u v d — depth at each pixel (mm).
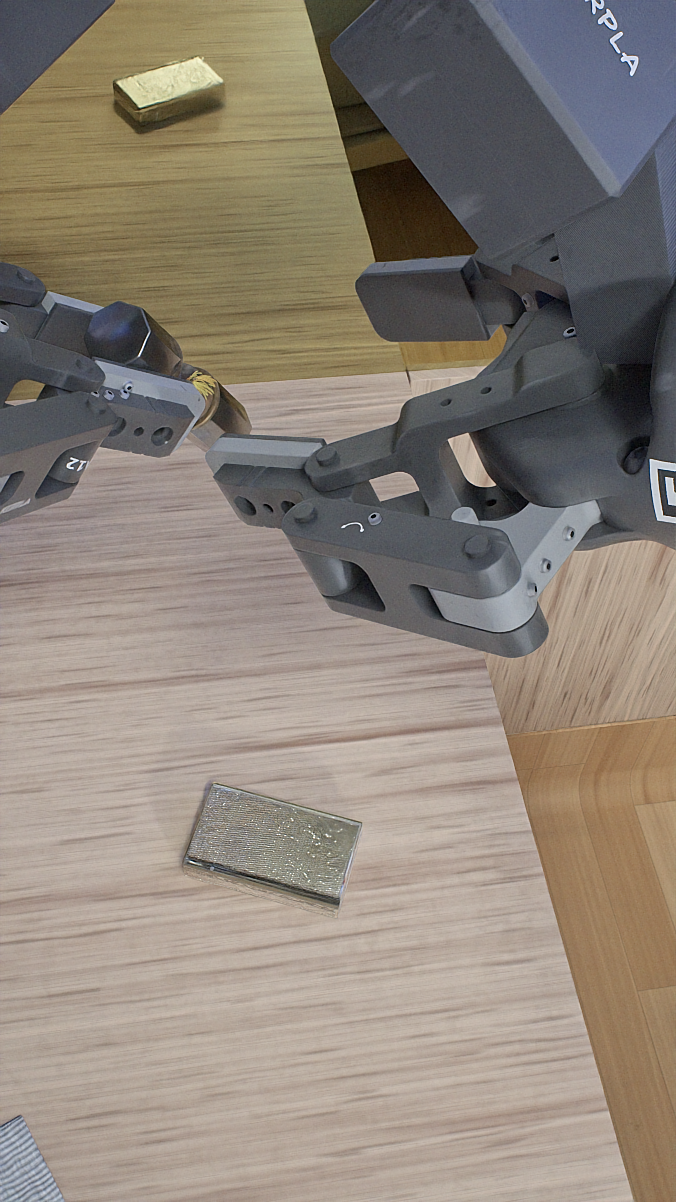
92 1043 486
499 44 185
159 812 547
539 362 256
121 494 657
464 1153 468
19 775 555
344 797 555
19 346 288
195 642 602
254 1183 458
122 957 507
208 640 603
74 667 590
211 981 503
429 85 198
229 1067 483
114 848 536
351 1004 500
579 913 1097
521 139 196
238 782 558
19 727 569
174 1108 472
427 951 514
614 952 1077
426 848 542
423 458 268
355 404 706
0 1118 467
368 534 252
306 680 592
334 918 518
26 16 222
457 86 195
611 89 196
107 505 652
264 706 582
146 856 534
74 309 334
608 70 196
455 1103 478
